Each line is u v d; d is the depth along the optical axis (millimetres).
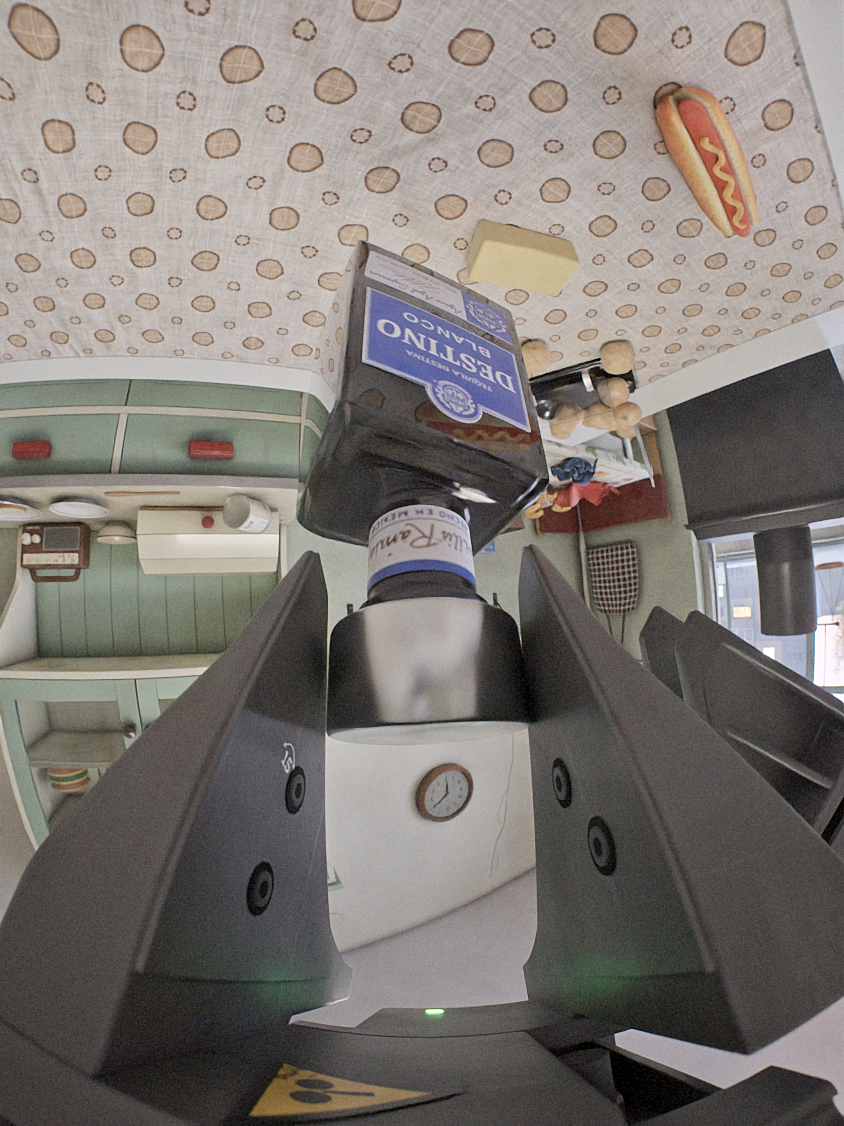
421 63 112
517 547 1706
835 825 62
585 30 77
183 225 212
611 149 172
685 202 207
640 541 1628
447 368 98
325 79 116
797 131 91
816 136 86
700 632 86
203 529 777
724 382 530
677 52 75
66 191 121
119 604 882
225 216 218
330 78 116
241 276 296
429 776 1318
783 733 80
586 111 141
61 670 598
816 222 164
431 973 916
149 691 695
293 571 65
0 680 486
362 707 56
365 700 56
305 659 62
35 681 542
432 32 89
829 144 86
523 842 1542
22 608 654
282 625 53
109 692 643
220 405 710
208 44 68
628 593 1649
